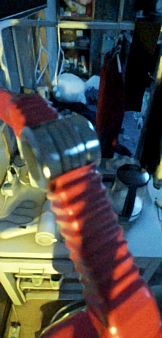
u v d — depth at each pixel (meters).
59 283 1.114
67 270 0.822
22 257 0.811
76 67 3.609
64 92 2.600
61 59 3.618
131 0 4.496
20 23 0.902
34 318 1.235
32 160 0.293
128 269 0.312
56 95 2.547
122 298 0.295
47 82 2.519
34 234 0.837
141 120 2.897
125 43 4.324
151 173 1.211
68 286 1.153
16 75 1.659
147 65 0.996
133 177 0.768
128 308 0.291
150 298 0.306
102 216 0.307
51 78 2.791
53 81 2.464
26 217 0.898
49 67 2.587
